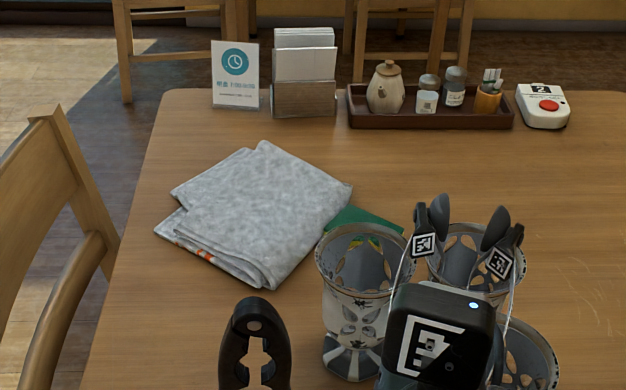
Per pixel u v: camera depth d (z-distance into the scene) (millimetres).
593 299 706
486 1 2855
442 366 327
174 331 653
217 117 969
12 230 735
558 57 2746
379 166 885
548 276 731
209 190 800
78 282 884
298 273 722
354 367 612
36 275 1670
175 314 671
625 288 721
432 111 964
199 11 2558
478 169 887
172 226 770
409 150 918
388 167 884
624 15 2929
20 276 742
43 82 2441
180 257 736
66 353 1484
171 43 2730
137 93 2401
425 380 335
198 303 683
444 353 323
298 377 615
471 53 2749
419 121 952
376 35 2857
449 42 2825
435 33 2112
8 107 2296
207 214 749
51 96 2364
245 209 756
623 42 2883
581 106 1029
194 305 681
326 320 580
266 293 697
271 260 702
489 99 958
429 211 503
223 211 751
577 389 615
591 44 2856
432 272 546
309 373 619
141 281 705
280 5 2823
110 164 2053
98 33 2782
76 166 865
